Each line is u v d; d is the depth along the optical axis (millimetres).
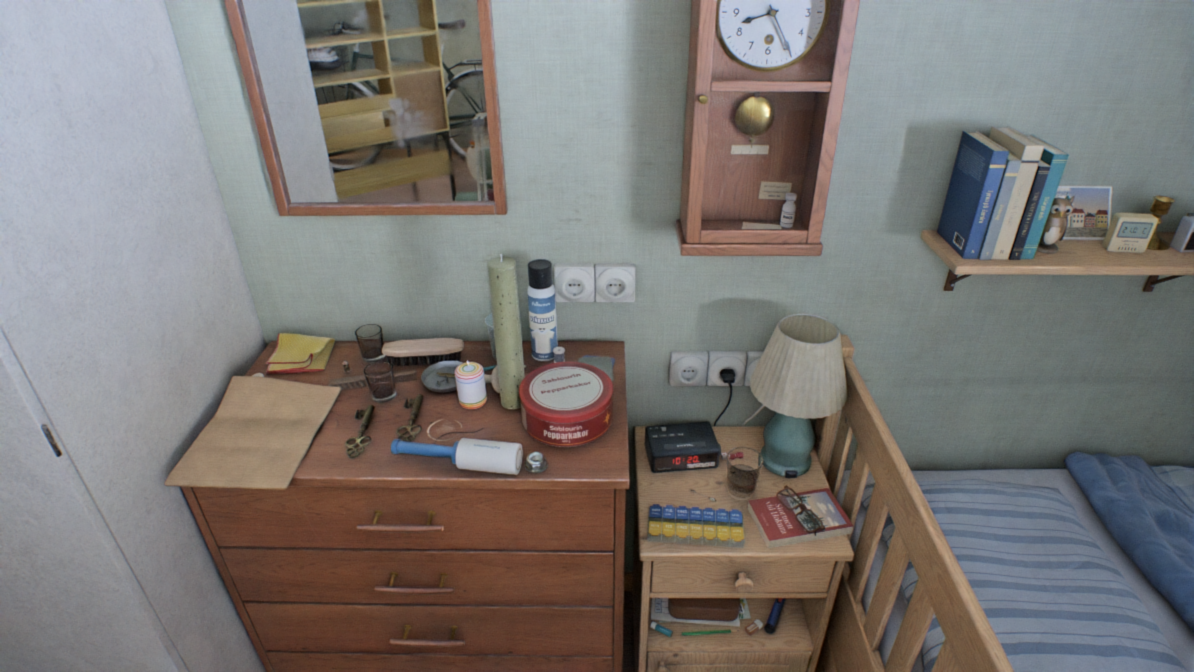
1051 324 1514
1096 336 1529
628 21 1203
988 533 1362
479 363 1462
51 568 1089
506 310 1212
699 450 1498
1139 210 1370
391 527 1191
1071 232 1354
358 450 1229
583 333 1544
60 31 958
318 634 1421
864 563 1348
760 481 1494
